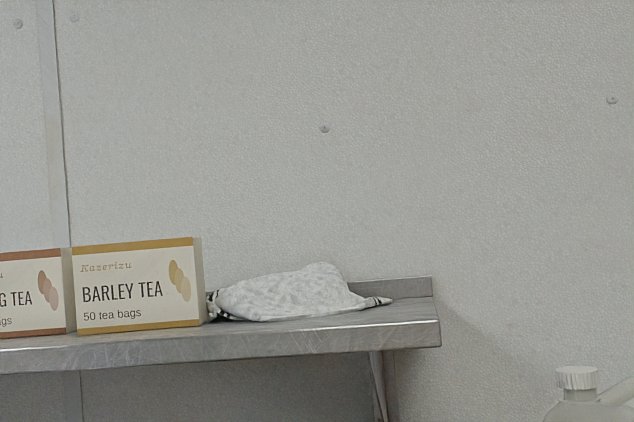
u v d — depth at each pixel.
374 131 1.169
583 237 1.127
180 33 1.211
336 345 0.869
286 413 1.176
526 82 1.142
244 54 1.197
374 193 1.167
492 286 1.142
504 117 1.145
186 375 1.197
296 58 1.187
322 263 1.091
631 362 1.114
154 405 1.202
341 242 1.171
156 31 1.216
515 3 1.147
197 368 1.195
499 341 1.138
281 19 1.191
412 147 1.161
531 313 1.134
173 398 1.199
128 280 0.996
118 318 0.995
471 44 1.154
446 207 1.153
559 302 1.129
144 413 1.204
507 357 1.136
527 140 1.140
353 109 1.174
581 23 1.134
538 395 1.130
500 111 1.146
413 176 1.160
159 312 0.995
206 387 1.193
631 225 1.119
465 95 1.153
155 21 1.217
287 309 1.002
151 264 0.997
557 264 1.131
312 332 0.873
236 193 1.194
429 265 1.154
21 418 1.229
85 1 1.232
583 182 1.129
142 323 0.994
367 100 1.171
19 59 1.244
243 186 1.193
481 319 1.142
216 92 1.201
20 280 1.038
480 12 1.153
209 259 1.197
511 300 1.138
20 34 1.245
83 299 0.996
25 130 1.240
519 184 1.140
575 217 1.129
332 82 1.179
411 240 1.158
